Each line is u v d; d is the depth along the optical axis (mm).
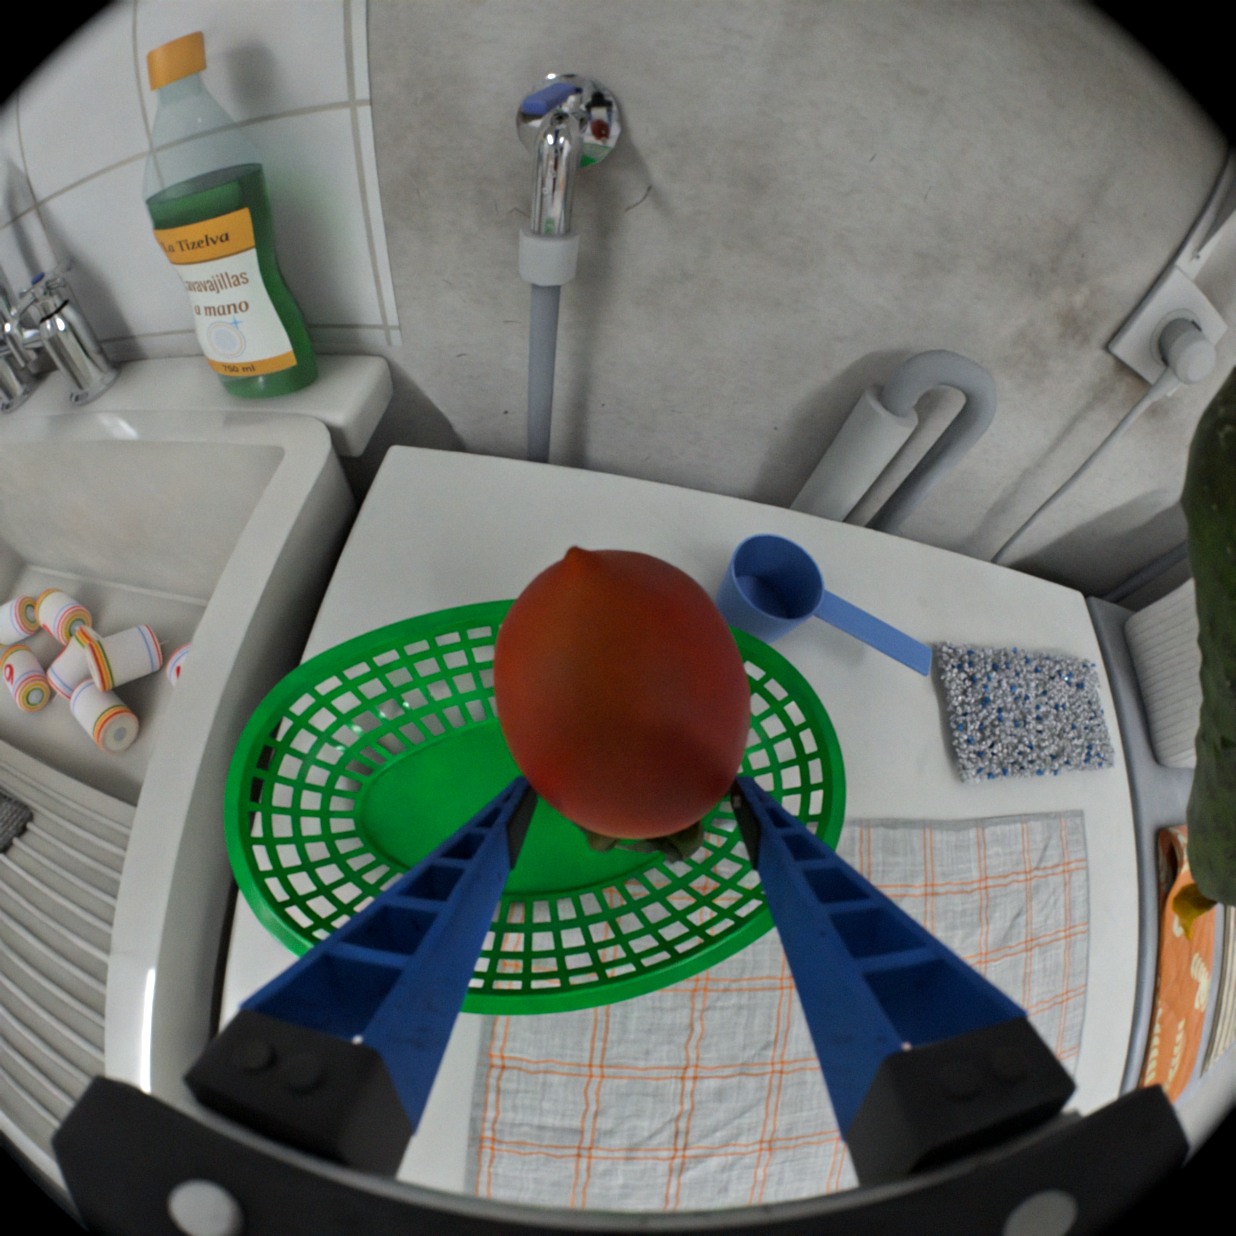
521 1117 161
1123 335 195
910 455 343
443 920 64
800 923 67
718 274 249
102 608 465
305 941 146
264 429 270
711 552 304
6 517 354
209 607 216
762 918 171
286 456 263
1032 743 261
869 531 333
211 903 188
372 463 423
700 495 324
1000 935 214
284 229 225
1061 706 280
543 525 297
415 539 282
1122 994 193
